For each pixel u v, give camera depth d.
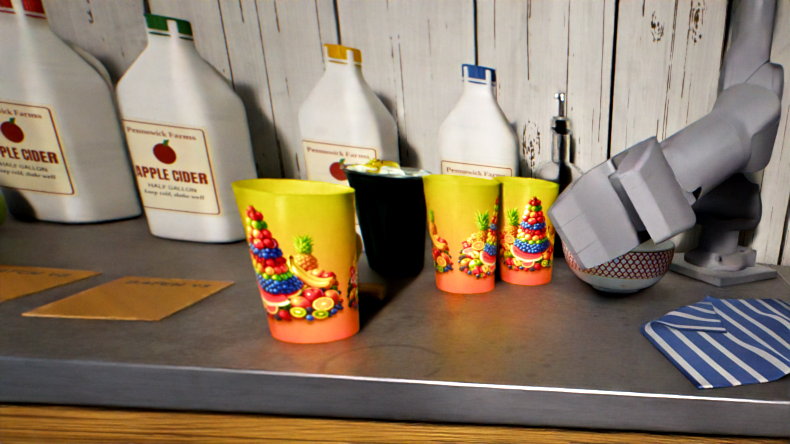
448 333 0.532
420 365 0.461
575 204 0.492
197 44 0.808
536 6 0.849
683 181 0.514
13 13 0.625
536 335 0.558
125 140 0.842
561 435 0.519
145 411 0.455
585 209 0.501
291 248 0.435
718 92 0.625
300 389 0.426
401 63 0.851
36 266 0.548
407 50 0.845
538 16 0.854
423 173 0.676
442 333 0.530
